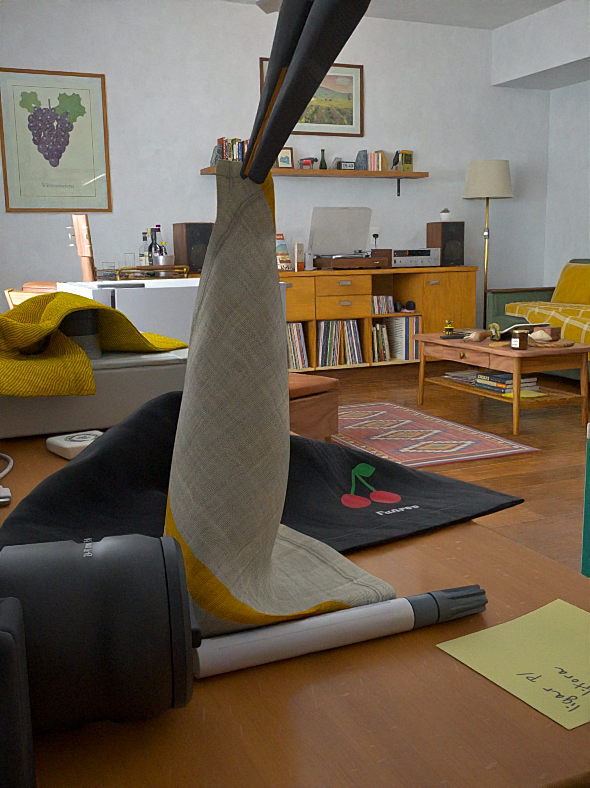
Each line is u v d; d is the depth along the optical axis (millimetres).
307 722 307
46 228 5278
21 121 5116
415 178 6235
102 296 1758
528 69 6025
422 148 6274
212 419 378
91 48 5222
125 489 536
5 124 5082
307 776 276
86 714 284
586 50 5490
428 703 318
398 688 329
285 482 396
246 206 402
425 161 6301
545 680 333
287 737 298
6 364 748
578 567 2410
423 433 4148
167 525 385
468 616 392
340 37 395
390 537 487
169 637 282
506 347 4183
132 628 277
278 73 406
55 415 771
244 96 5663
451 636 373
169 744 295
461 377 4691
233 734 300
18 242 5224
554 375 5933
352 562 446
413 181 6286
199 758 286
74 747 294
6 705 225
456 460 3616
